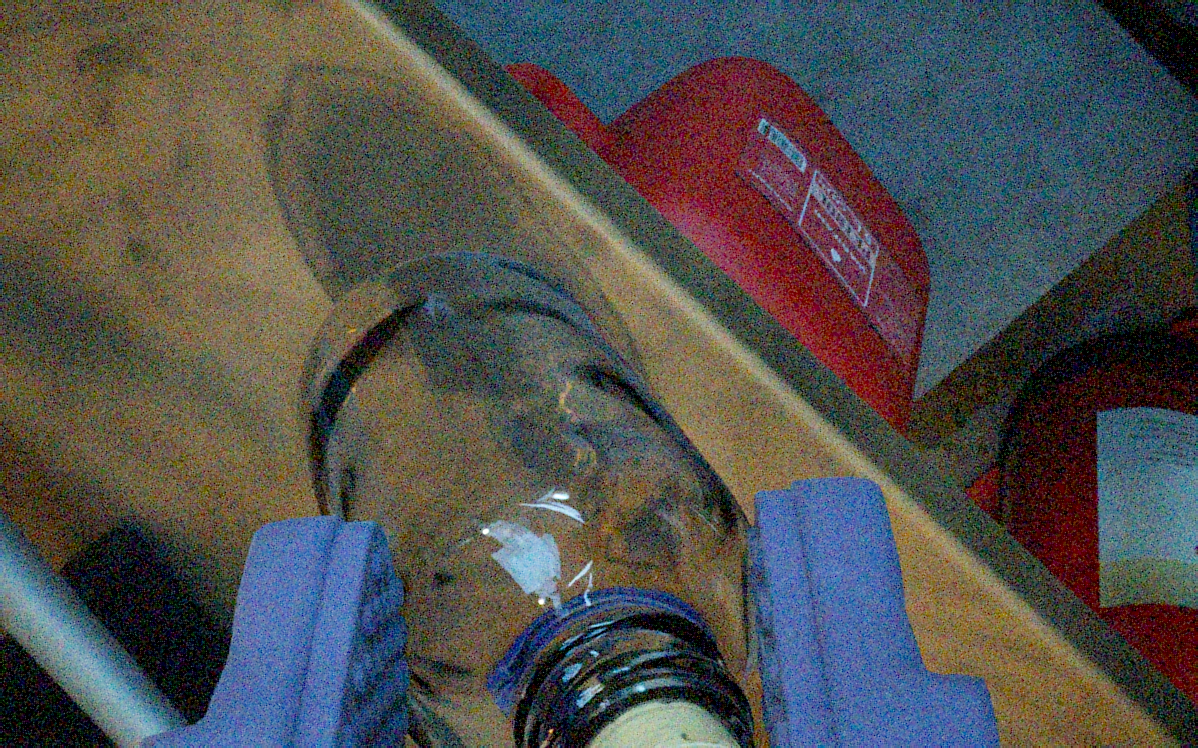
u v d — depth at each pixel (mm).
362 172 414
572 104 940
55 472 461
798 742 156
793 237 845
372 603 184
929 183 985
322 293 428
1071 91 954
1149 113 951
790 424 420
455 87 405
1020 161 972
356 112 409
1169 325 1219
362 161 413
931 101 969
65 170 428
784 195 864
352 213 418
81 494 462
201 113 417
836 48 967
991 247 993
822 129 954
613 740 179
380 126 409
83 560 448
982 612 429
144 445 453
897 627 168
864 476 421
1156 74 943
